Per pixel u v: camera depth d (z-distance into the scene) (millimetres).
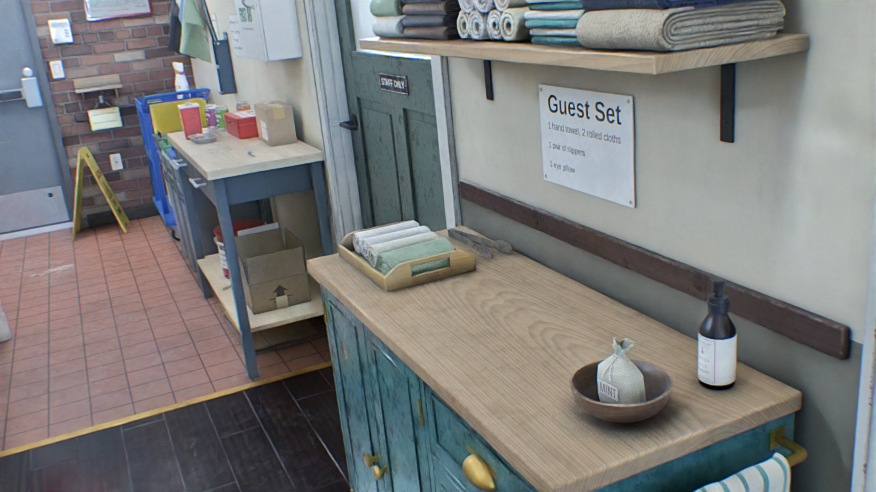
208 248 4295
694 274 1311
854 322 1061
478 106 1904
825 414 1141
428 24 1563
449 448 1355
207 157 3244
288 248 3622
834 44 998
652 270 1410
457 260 1729
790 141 1093
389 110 2690
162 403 3127
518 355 1338
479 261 1805
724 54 975
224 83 4502
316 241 3615
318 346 3511
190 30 5024
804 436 1186
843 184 1031
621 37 998
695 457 1101
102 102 5677
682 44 959
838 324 1075
